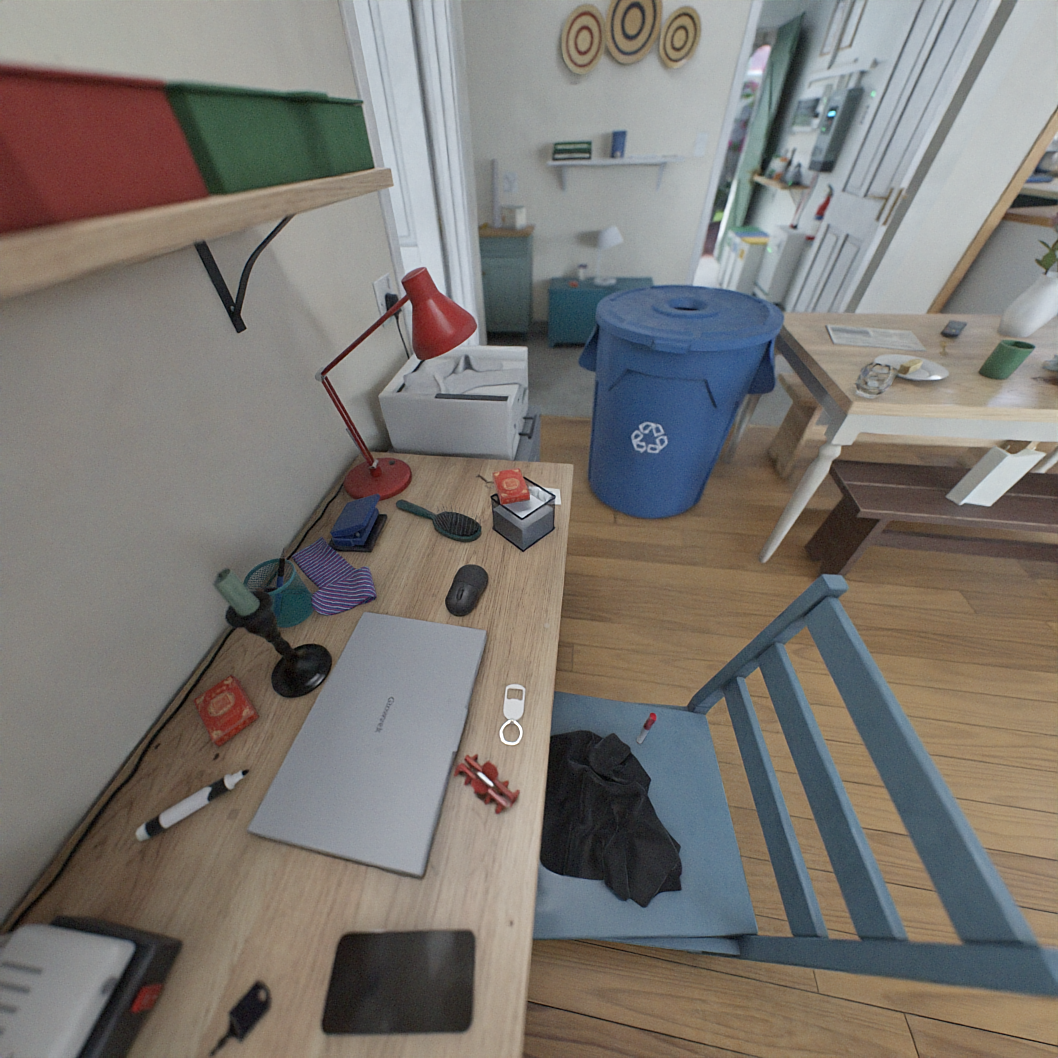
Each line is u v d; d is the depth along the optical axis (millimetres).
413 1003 401
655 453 1714
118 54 502
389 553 848
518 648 683
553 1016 886
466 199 1840
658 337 1375
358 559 839
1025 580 1658
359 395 1121
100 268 263
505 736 584
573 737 838
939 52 2074
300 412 889
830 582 572
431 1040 390
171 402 606
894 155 2326
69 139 255
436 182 1803
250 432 758
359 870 483
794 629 641
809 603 598
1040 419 1163
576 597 1674
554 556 827
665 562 1791
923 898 999
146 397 570
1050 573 1679
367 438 1185
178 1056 389
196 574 673
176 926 454
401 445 1182
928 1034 852
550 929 658
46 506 472
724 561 1784
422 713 586
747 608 1608
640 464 1779
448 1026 390
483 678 647
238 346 714
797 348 1554
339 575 806
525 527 796
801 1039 853
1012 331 1501
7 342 428
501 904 457
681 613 1602
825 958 494
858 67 2964
